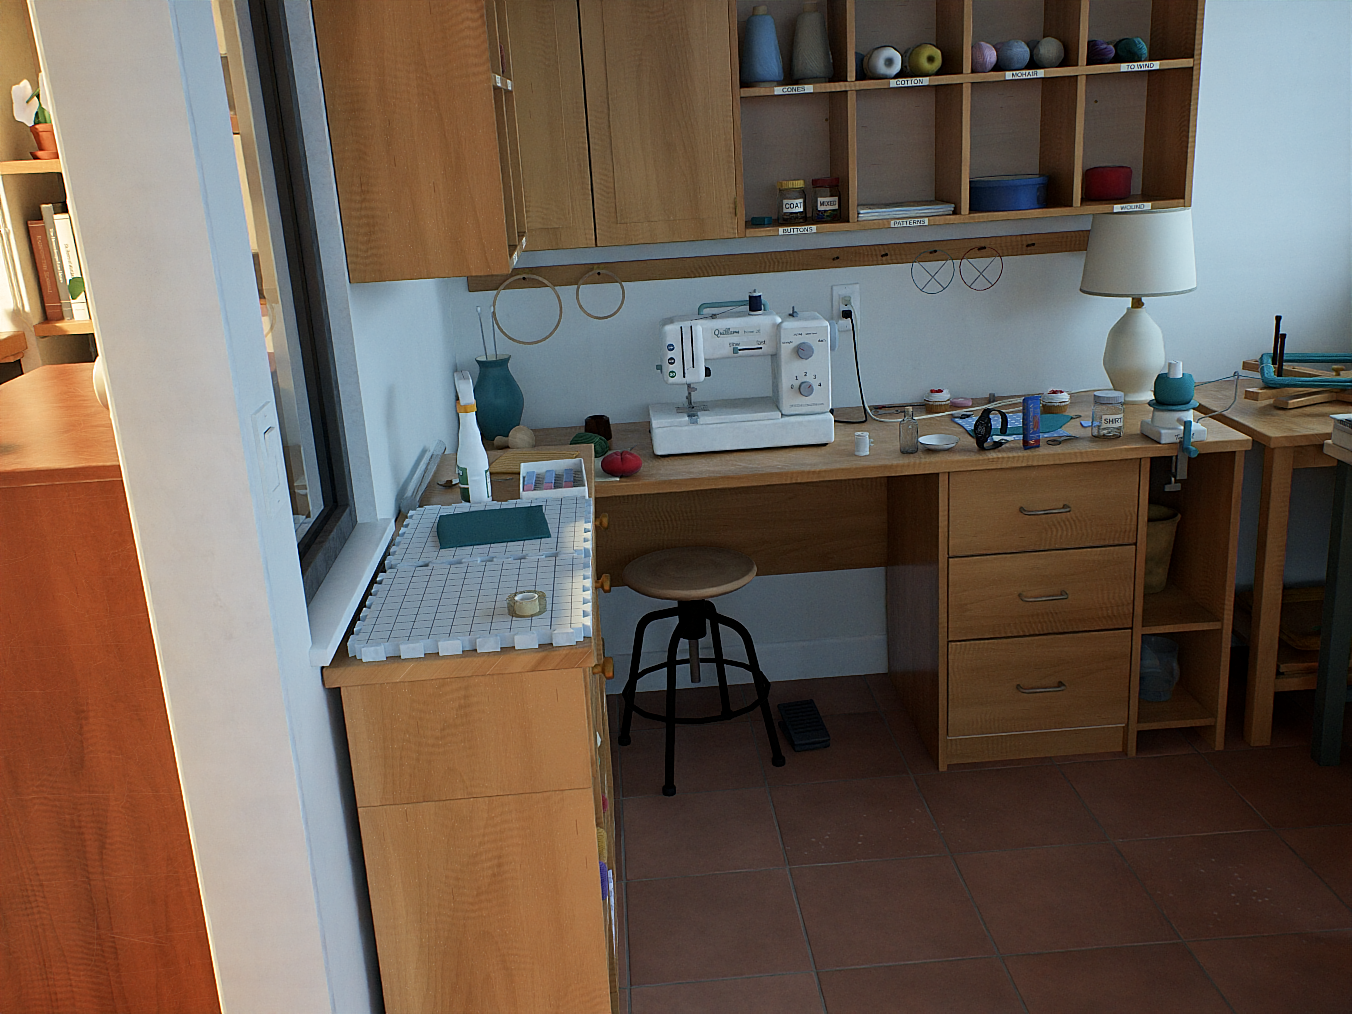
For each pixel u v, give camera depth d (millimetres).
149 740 1618
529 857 1699
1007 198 2979
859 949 2397
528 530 2022
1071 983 2277
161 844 1660
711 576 2959
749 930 2470
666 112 2834
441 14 1861
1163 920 2434
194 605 1393
